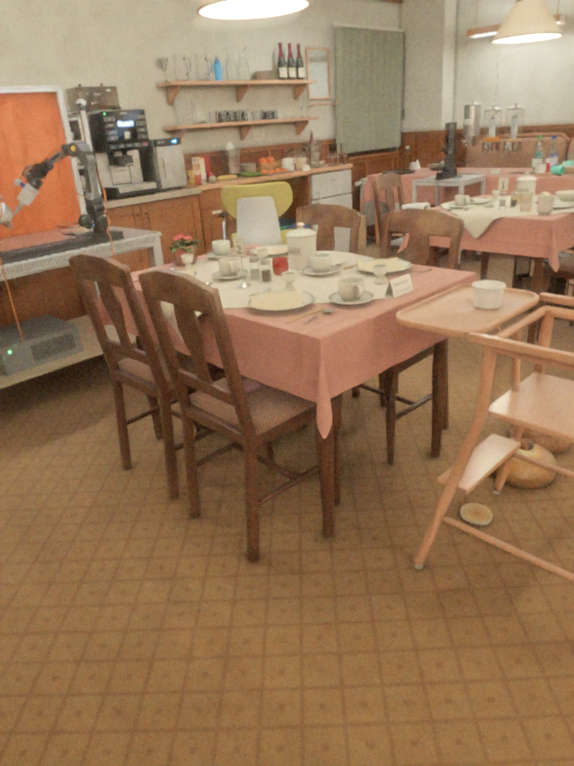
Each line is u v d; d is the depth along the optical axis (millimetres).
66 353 2993
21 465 2461
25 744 1295
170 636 1559
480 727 1259
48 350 2918
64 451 2547
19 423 2840
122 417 2282
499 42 3094
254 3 1890
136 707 1367
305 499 2093
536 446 2132
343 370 1572
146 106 4433
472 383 2885
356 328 1573
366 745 1243
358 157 6227
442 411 2186
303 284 1988
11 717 1361
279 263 2098
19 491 2274
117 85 4230
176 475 2122
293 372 1594
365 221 6019
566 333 3426
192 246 2403
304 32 5324
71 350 3009
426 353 2188
